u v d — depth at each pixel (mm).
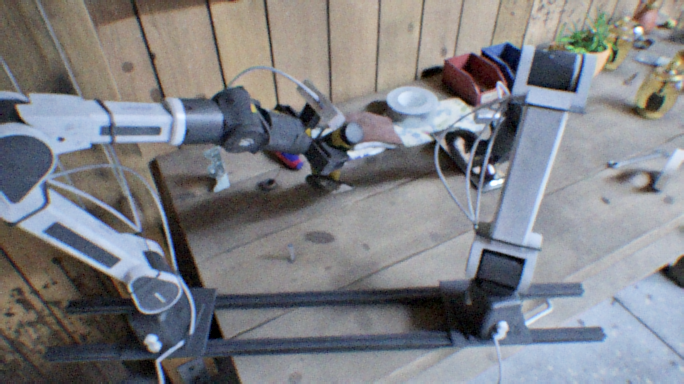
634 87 1365
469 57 1382
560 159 1120
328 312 812
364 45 1238
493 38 1462
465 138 1085
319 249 917
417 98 1257
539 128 590
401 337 755
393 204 1009
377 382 722
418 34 1305
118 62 965
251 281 861
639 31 1520
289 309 818
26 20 709
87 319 1358
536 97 597
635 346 1688
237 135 593
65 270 1217
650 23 1591
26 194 467
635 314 1786
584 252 909
